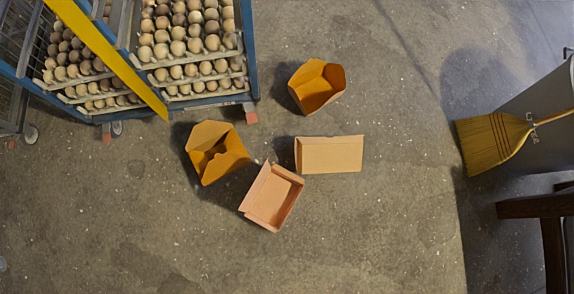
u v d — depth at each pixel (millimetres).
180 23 733
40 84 687
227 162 1063
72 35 741
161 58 724
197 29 718
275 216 1128
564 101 704
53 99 777
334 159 1063
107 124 1077
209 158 1183
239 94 1043
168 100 983
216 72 859
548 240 803
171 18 753
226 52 736
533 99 882
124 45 629
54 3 382
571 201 696
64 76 706
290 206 1124
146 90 833
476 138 1097
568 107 688
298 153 1079
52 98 772
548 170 912
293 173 1088
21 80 626
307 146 1043
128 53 687
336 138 1065
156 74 824
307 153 1052
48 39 1260
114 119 1029
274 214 1130
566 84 686
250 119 1098
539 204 855
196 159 1092
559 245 747
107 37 578
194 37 708
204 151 1182
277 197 1146
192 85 985
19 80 619
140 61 732
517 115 979
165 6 737
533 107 876
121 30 638
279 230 1056
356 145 1046
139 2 793
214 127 1081
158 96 935
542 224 840
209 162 1043
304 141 1054
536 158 919
